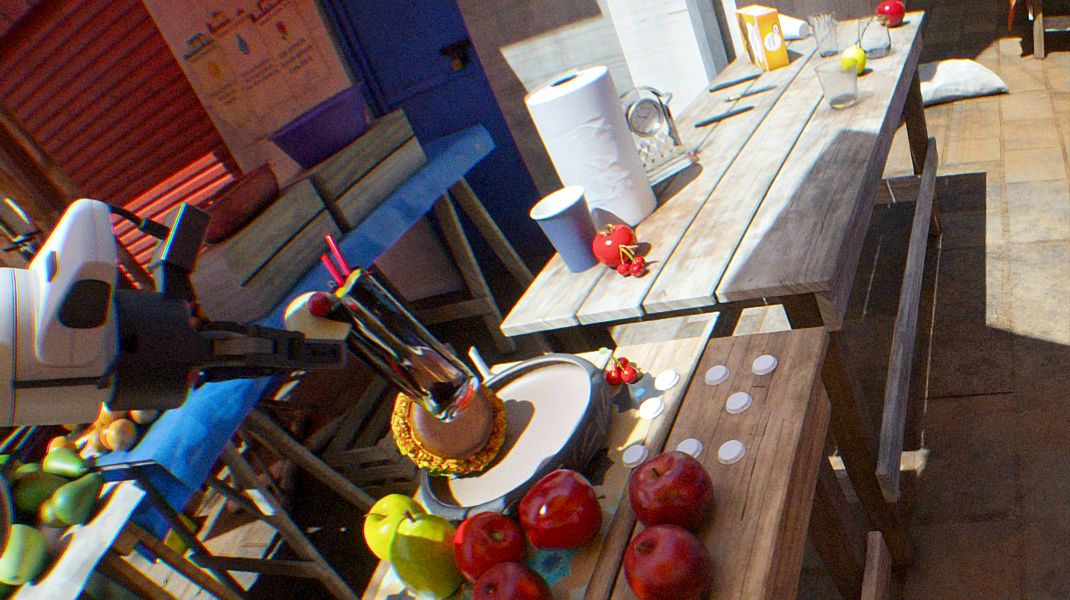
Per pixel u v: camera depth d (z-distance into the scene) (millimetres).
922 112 1996
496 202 2232
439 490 598
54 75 1143
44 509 528
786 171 1047
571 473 548
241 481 969
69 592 496
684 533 512
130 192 1664
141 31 1212
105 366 166
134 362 184
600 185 888
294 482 1608
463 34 1700
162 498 1024
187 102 1499
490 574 469
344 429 1475
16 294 121
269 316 1017
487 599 452
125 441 706
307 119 1093
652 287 829
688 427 682
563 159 841
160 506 1017
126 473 932
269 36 1408
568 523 529
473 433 592
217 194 950
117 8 1105
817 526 908
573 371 721
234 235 946
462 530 500
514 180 2177
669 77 1942
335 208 1229
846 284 948
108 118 1380
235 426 899
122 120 1424
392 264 2285
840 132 1149
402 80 1764
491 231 1921
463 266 1817
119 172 1573
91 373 159
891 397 1269
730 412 693
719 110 1329
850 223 923
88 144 1416
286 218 1061
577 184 876
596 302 818
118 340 176
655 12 1769
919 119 2009
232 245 905
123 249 948
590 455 628
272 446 1589
